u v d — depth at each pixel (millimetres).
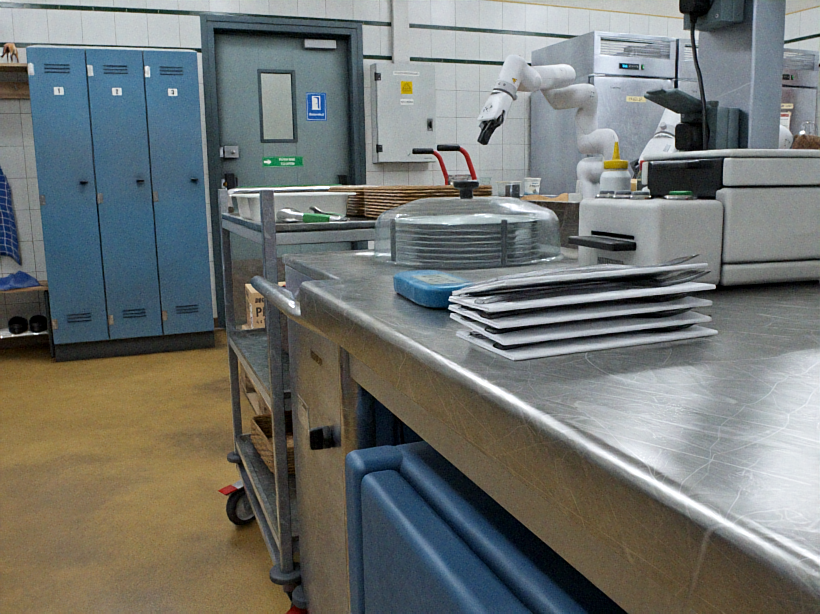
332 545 1160
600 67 4816
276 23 4842
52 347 4285
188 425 3039
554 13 5595
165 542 2035
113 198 4124
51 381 3762
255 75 4957
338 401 1045
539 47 5594
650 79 4981
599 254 754
